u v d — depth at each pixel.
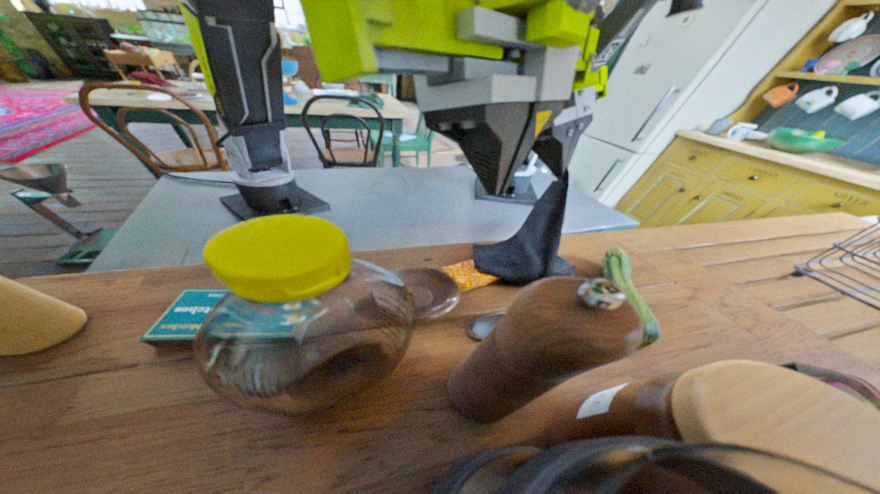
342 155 1.783
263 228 0.090
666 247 0.430
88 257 1.400
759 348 0.282
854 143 1.330
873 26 1.234
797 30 1.283
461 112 0.119
